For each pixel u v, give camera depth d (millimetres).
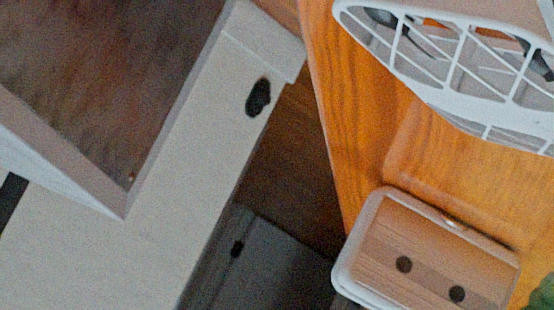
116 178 1007
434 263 939
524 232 898
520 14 460
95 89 913
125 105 969
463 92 526
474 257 947
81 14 851
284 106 4514
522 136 599
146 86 990
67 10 832
